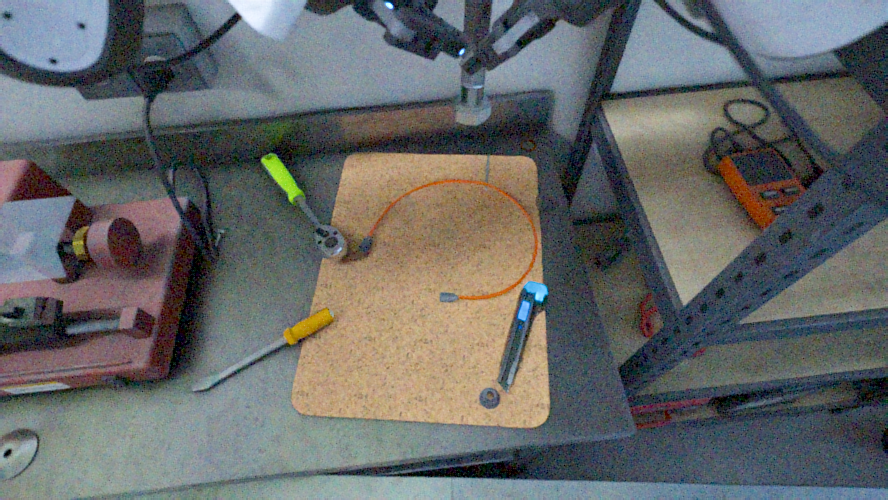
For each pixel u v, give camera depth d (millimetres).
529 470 1374
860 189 177
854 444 1382
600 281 1052
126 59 265
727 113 757
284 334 625
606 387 596
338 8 316
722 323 511
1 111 709
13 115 718
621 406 584
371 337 639
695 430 1417
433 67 723
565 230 725
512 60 728
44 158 772
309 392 602
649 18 689
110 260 565
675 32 715
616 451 1393
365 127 788
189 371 625
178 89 639
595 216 1154
